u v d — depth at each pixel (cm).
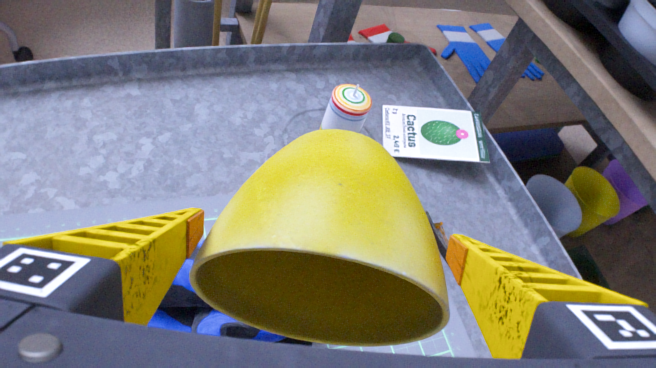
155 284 11.5
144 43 145.3
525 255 44.2
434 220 43.9
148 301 11.0
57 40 136.6
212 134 43.3
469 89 101.5
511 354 10.1
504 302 11.0
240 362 5.6
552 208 94.5
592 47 46.6
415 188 45.7
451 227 43.9
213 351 5.7
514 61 56.4
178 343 5.8
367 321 21.0
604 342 7.6
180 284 30.2
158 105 43.7
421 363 5.9
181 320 31.5
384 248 13.6
